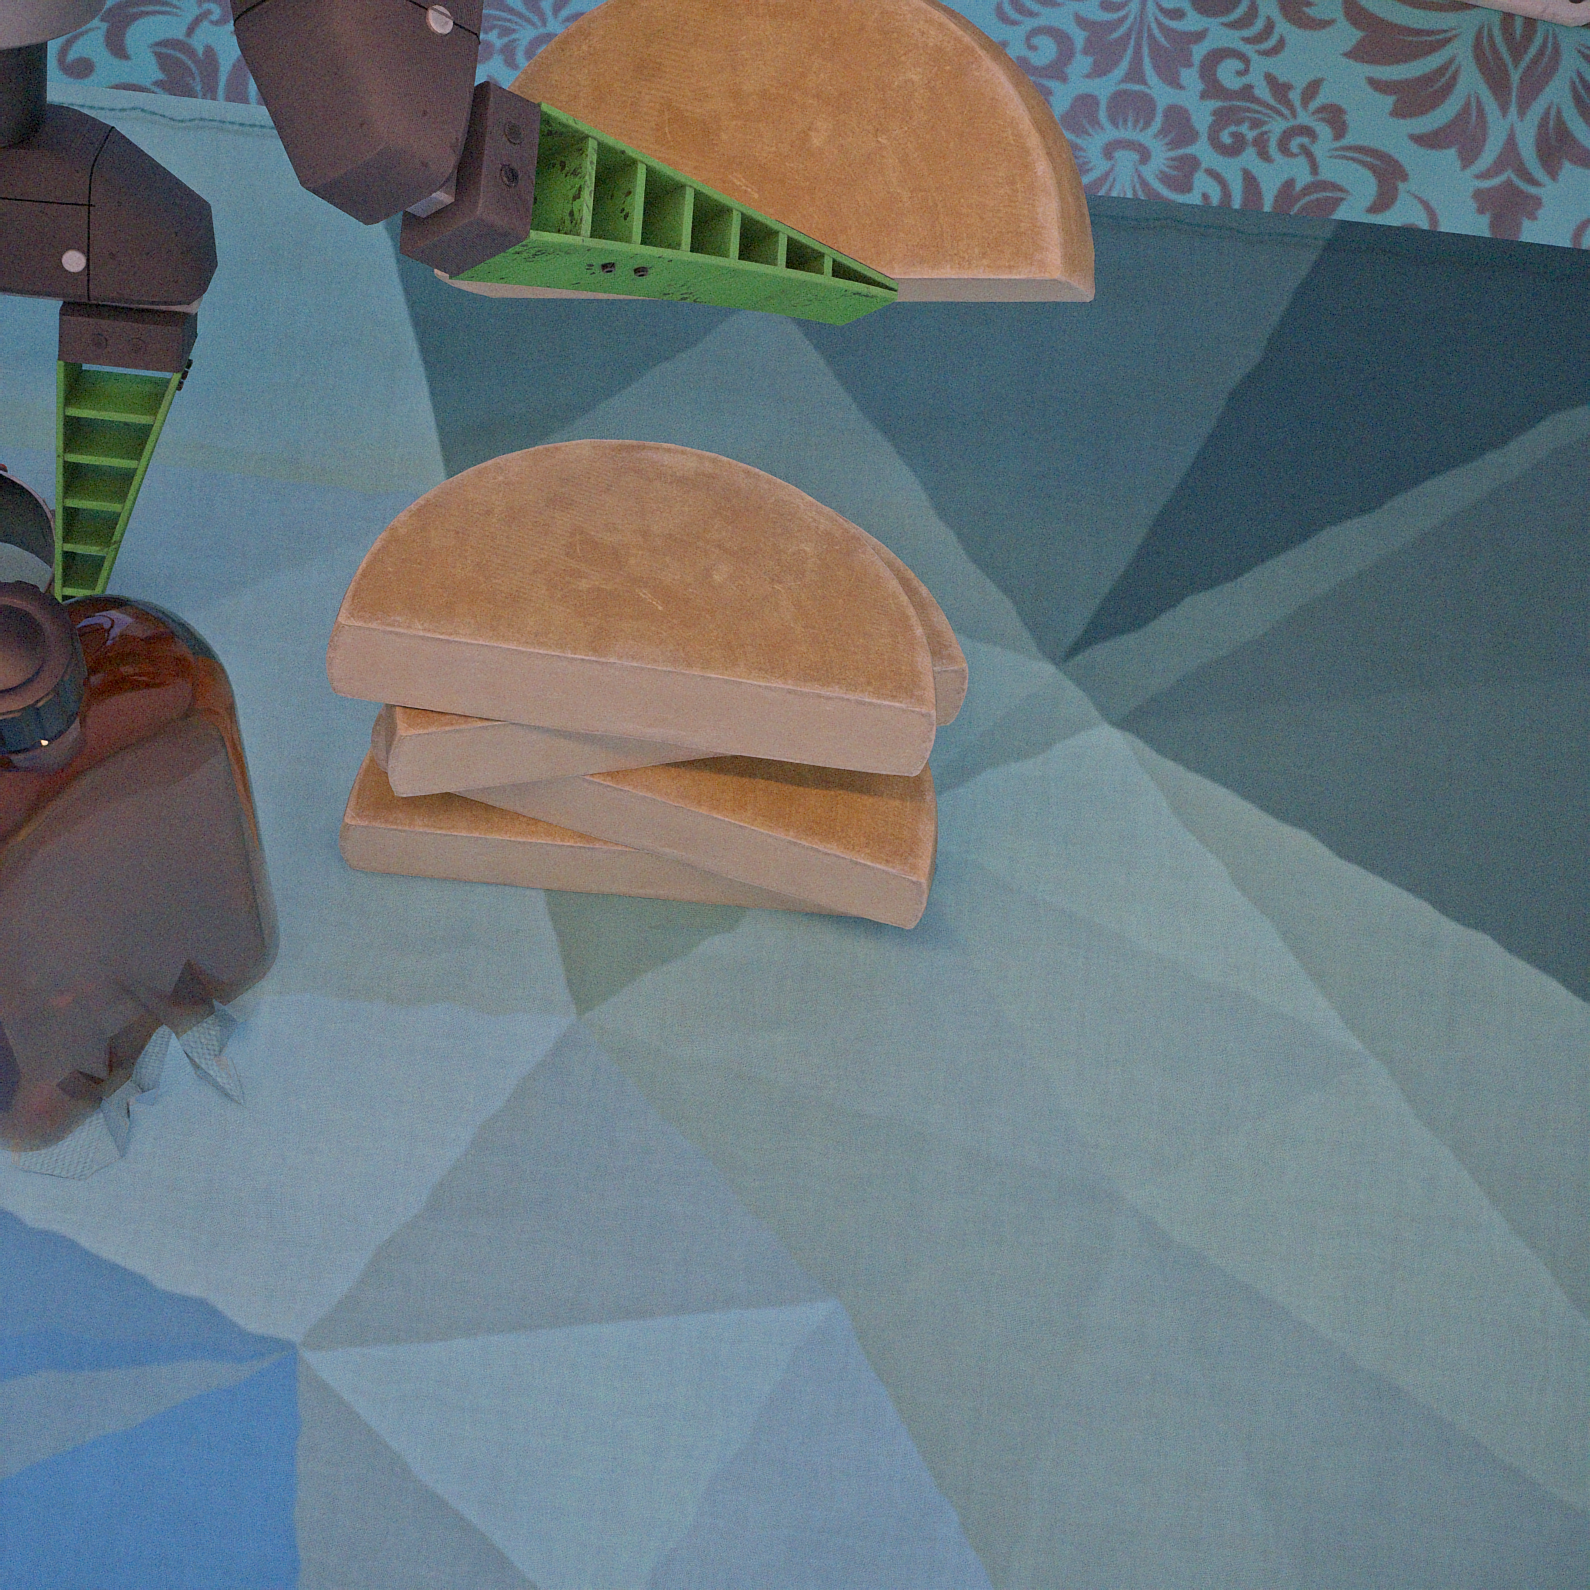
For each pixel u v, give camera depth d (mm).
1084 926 1034
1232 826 1046
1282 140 1133
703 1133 1010
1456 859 1042
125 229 955
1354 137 1134
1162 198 1125
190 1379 983
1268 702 1060
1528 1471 976
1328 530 1081
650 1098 1014
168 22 1147
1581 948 1032
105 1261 995
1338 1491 974
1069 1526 970
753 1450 977
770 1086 1015
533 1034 1021
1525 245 1118
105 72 1139
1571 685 1063
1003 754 1054
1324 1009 1025
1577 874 1041
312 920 1033
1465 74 1143
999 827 1045
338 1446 977
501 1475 974
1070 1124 1012
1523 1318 992
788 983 1027
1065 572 1076
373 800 1015
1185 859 1042
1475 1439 979
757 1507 971
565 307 1108
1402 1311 993
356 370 1099
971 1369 986
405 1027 1021
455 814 1013
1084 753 1054
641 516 959
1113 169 1129
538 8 1149
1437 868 1041
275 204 1121
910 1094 1015
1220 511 1084
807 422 1094
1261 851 1043
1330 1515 972
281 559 1076
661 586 947
